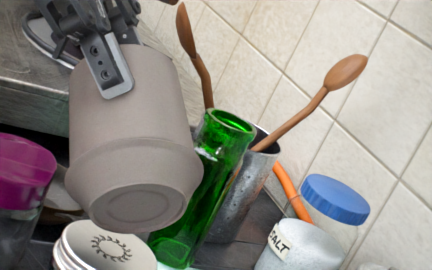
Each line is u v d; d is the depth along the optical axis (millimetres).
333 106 978
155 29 1476
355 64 861
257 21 1172
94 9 442
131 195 447
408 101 866
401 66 887
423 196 816
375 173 887
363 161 909
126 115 450
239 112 1161
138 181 434
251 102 1140
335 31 1005
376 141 897
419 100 851
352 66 860
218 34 1264
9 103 805
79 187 449
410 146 848
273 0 1147
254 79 1146
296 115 870
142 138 438
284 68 1088
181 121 472
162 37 1440
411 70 872
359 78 946
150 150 438
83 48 447
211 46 1276
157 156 439
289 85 1068
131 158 435
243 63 1181
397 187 852
